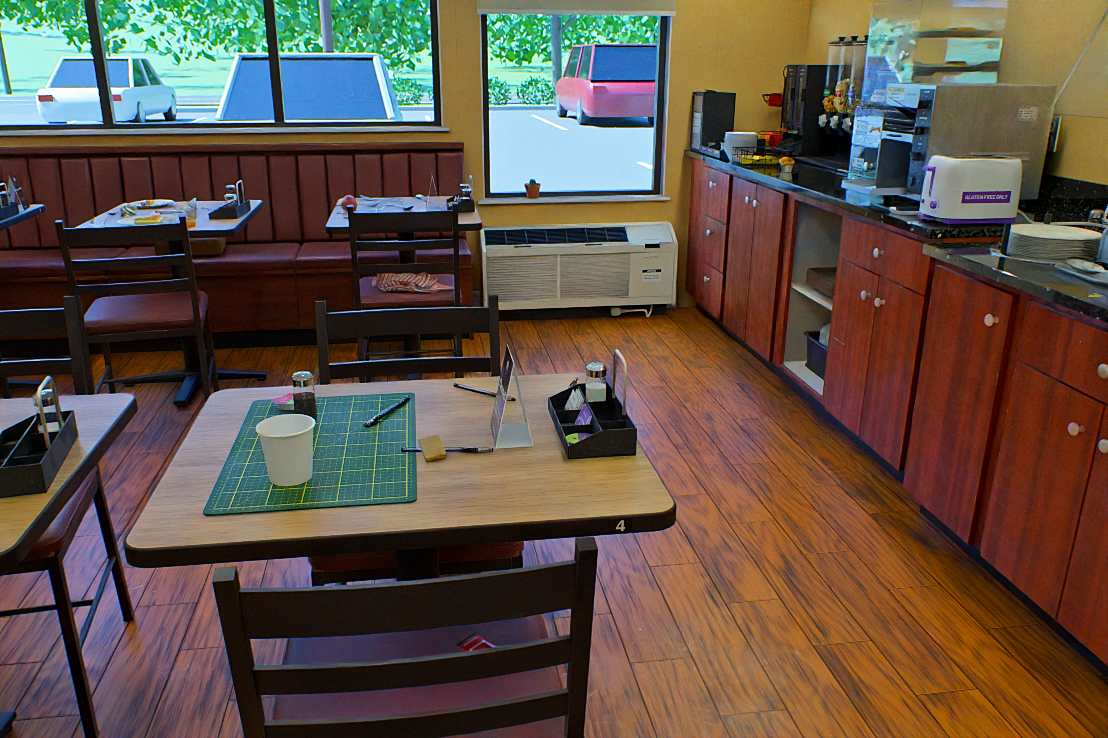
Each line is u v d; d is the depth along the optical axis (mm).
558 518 1238
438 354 4294
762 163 4039
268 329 4324
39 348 4243
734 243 4211
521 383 1756
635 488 1325
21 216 3674
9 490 1289
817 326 3799
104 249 4375
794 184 3461
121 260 3009
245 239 4552
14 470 1282
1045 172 2990
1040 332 2085
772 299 3789
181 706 1950
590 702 1966
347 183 4543
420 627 958
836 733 1875
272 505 1267
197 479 1350
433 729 1048
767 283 3836
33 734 1866
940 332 2488
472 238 4822
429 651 1369
